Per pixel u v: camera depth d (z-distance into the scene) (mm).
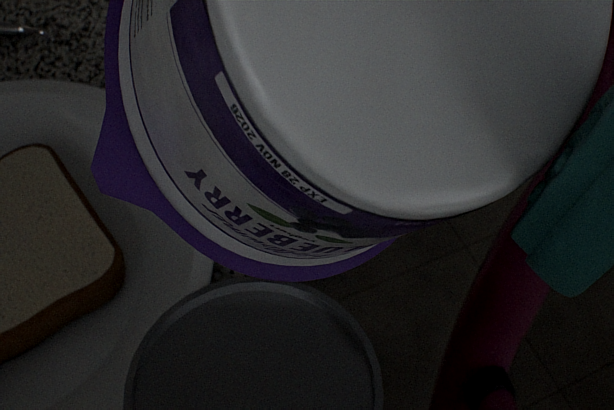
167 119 141
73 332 438
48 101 521
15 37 585
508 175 112
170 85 133
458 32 111
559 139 114
